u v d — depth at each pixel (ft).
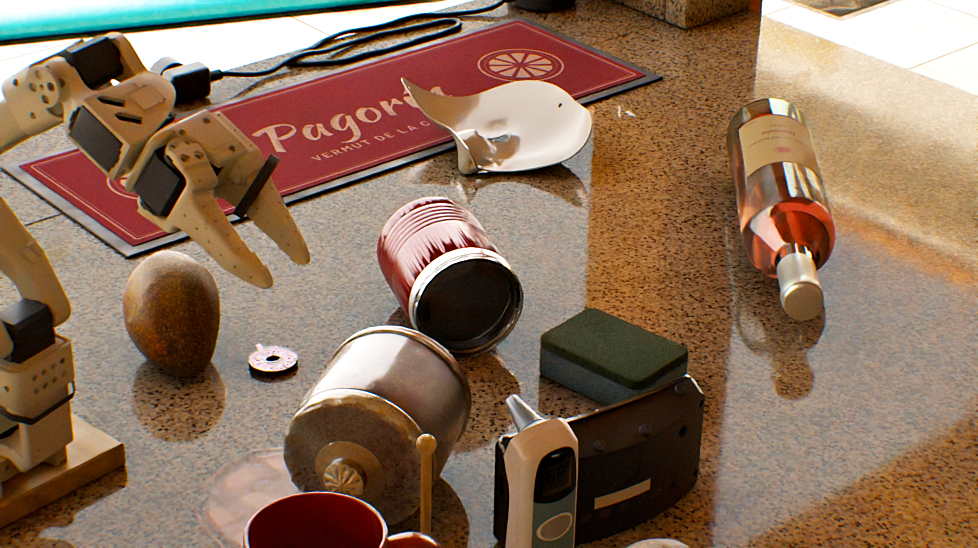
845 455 4.285
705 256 5.126
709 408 4.448
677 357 4.447
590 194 5.451
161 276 4.472
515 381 4.536
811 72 6.309
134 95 3.356
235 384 4.497
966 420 4.426
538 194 5.443
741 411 4.439
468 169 5.519
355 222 5.261
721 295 4.935
